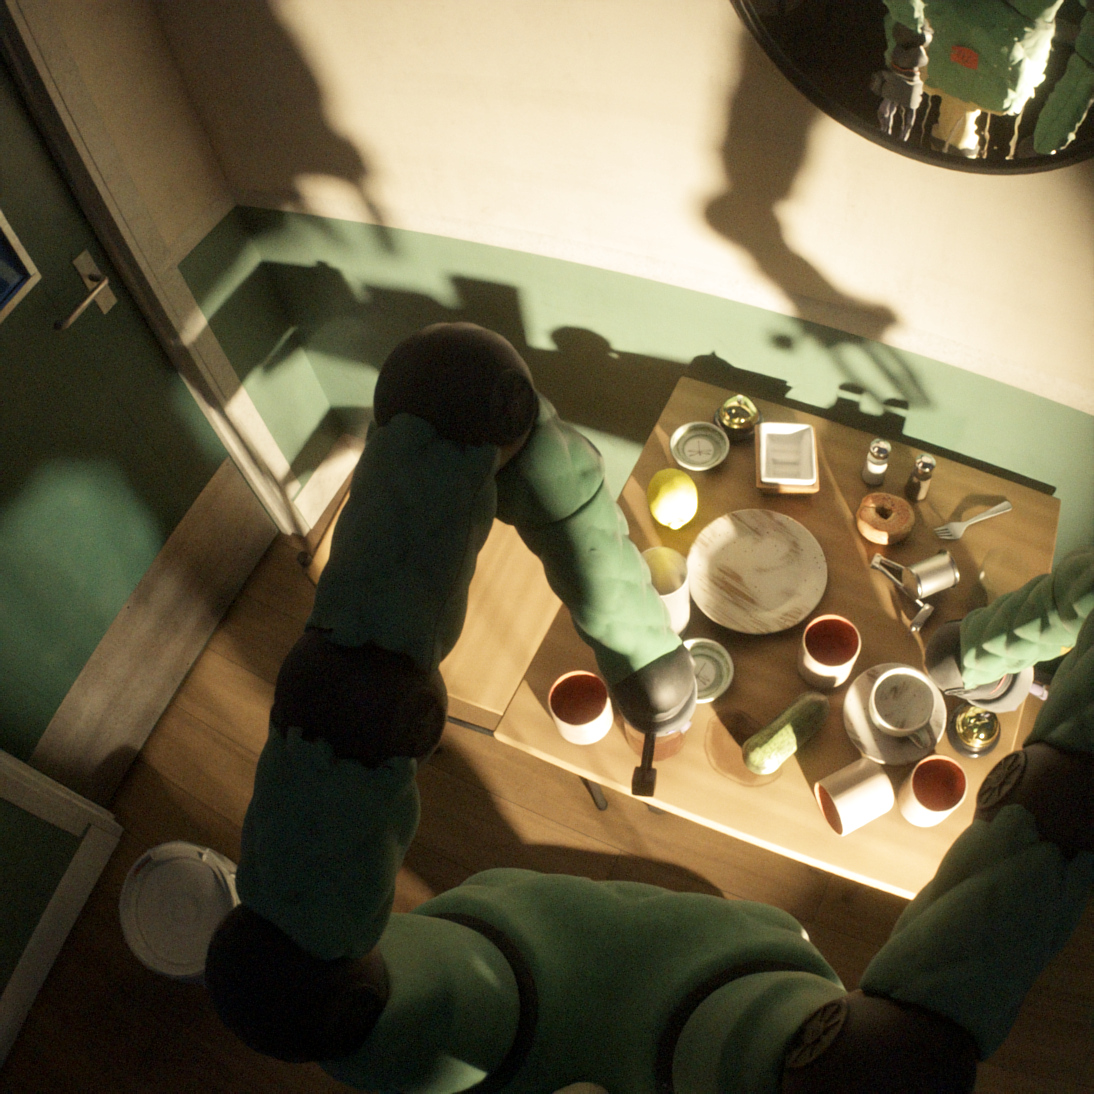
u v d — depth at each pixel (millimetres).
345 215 1573
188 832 1920
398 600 475
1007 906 400
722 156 1115
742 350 1421
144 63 1315
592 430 1819
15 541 1514
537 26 1054
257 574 2302
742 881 1723
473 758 1954
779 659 1206
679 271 1332
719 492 1368
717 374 1500
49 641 1668
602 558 635
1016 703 907
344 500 1355
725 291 1321
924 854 1024
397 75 1229
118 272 1549
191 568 2058
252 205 1668
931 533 1278
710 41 965
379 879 462
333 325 1932
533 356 1701
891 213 1056
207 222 1633
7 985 1594
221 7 1221
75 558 1686
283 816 454
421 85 1230
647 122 1122
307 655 476
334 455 2352
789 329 1330
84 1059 1599
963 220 1004
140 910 1584
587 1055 571
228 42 1290
